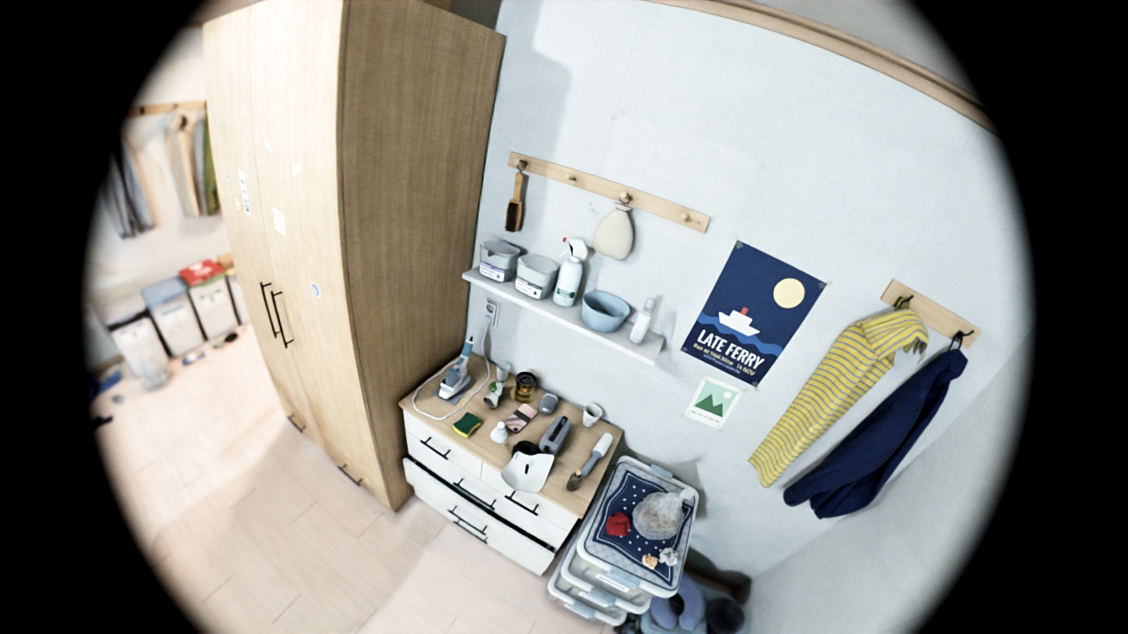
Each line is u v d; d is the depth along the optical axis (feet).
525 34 2.971
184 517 3.746
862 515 3.290
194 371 6.019
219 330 6.991
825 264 2.721
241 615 3.089
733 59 2.362
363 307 3.054
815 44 2.001
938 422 2.635
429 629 3.863
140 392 5.029
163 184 5.226
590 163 3.321
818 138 2.335
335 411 4.176
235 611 3.092
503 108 3.435
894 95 1.891
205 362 6.326
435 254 3.736
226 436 5.188
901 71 1.761
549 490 3.588
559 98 3.150
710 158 2.820
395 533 4.927
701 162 2.870
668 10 2.382
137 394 4.961
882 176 2.198
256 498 4.540
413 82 2.414
